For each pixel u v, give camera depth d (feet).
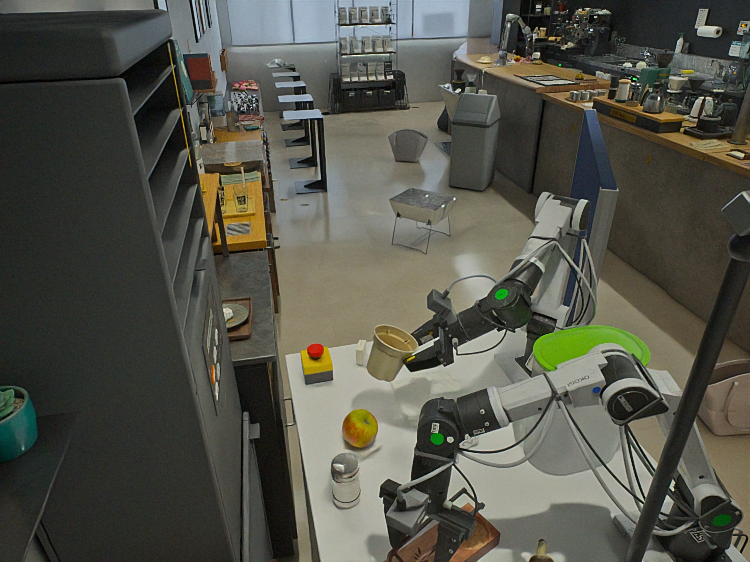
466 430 2.410
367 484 3.338
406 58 27.616
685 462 2.479
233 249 6.684
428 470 2.484
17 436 2.154
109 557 3.019
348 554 2.932
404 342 3.519
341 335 9.967
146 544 3.029
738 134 10.023
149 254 2.217
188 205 3.297
